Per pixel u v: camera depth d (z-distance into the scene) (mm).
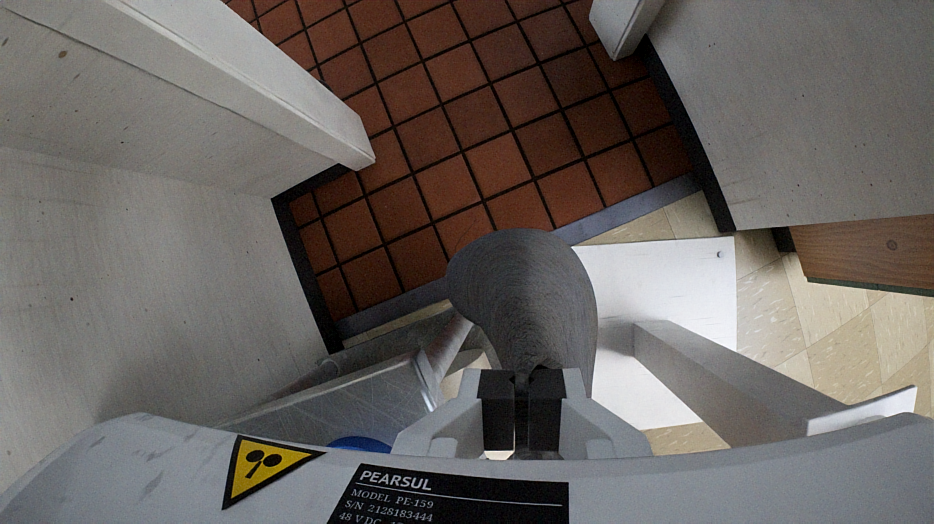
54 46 296
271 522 55
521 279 179
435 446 84
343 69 1200
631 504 57
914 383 987
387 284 1188
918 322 989
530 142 1142
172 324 615
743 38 649
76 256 461
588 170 1127
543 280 188
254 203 1029
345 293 1203
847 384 1031
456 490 63
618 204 1114
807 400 432
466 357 822
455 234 1166
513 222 1149
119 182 589
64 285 426
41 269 393
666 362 839
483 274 217
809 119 573
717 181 988
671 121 1099
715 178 990
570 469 66
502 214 1152
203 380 634
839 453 55
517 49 1143
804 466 55
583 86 1124
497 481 64
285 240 1116
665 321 1067
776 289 1065
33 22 245
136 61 394
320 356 1059
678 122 1062
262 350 834
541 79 1136
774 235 1055
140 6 337
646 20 895
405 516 58
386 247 1189
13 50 251
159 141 596
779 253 1063
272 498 60
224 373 693
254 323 845
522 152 1146
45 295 389
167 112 538
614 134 1116
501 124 1150
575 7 1122
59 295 413
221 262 812
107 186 559
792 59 550
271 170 943
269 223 1070
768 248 1067
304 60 1214
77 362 408
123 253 558
